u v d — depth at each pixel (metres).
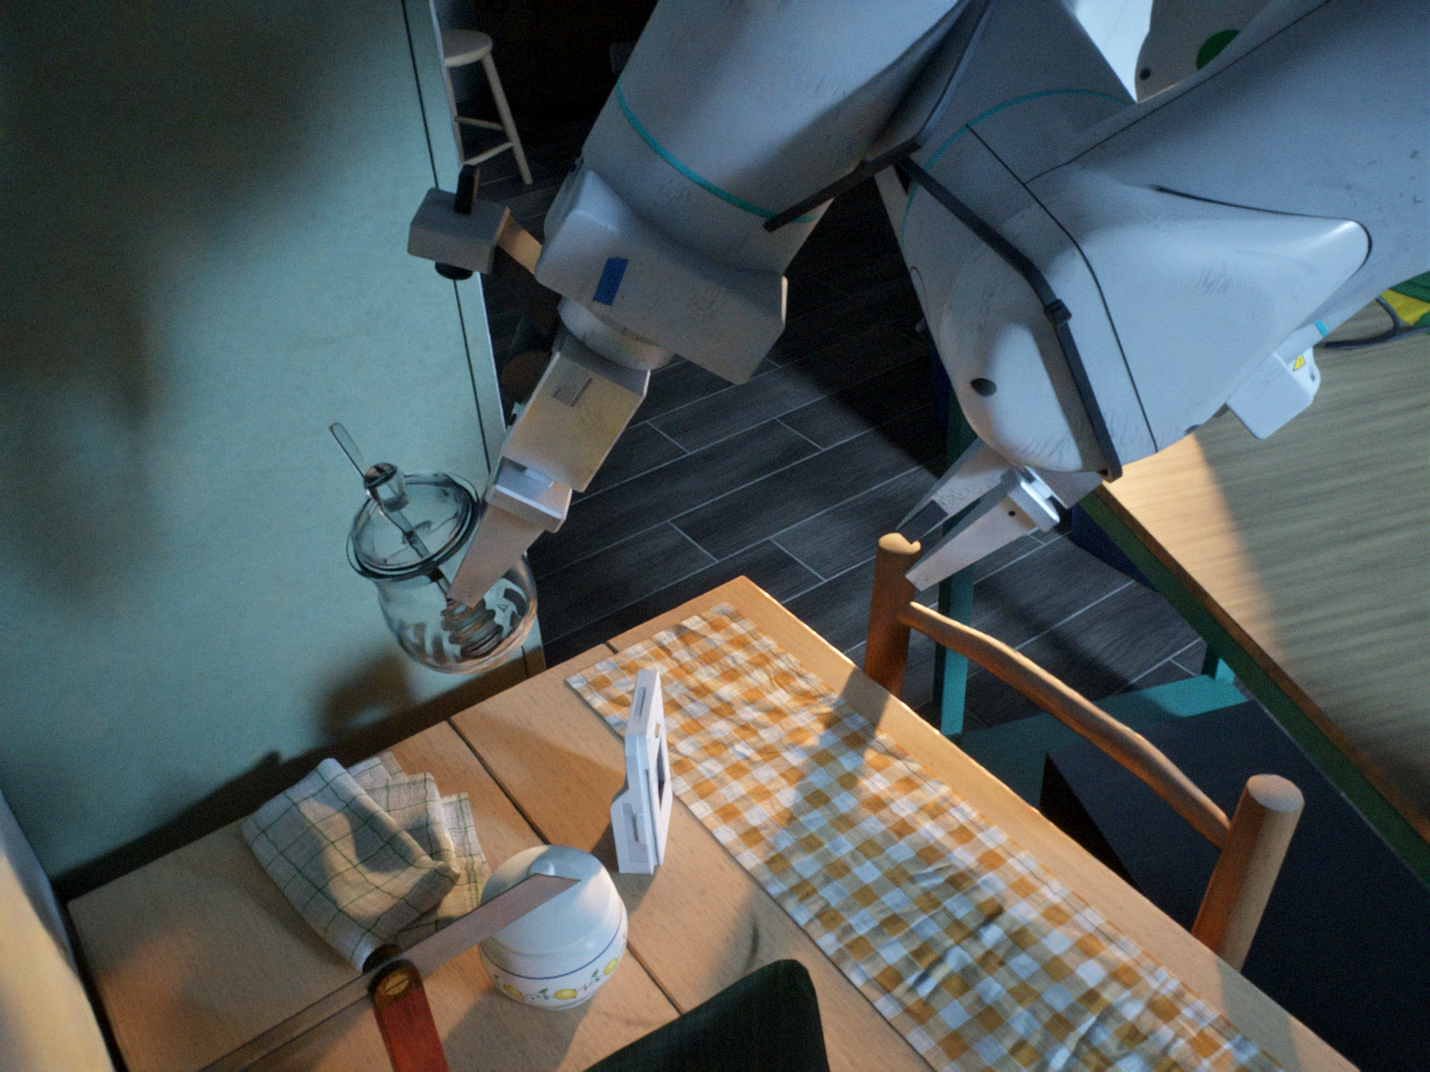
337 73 0.821
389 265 0.901
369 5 0.814
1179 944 0.844
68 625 0.885
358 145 0.850
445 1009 0.837
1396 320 1.255
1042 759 1.805
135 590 0.902
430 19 0.841
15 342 0.783
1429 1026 1.338
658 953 0.862
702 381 3.027
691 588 2.400
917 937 0.859
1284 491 1.195
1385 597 1.067
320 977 0.862
